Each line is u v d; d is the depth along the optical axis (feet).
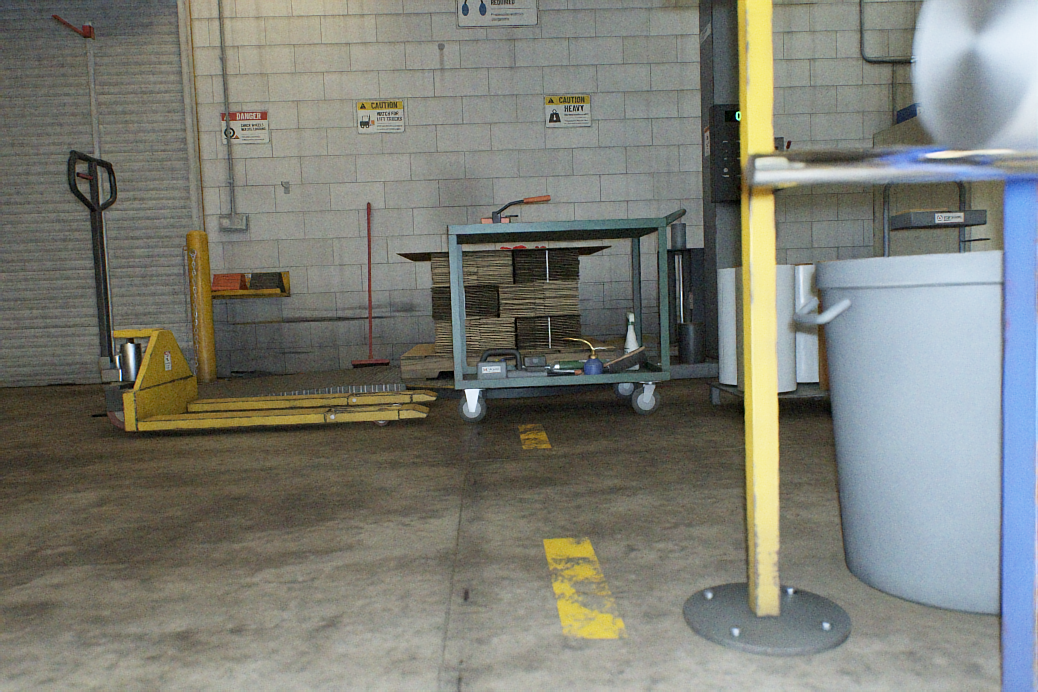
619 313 19.331
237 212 18.776
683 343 15.141
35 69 18.272
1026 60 1.044
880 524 4.314
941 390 3.956
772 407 3.961
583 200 19.099
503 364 11.117
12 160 18.328
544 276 14.491
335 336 19.081
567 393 13.520
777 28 19.001
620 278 19.271
